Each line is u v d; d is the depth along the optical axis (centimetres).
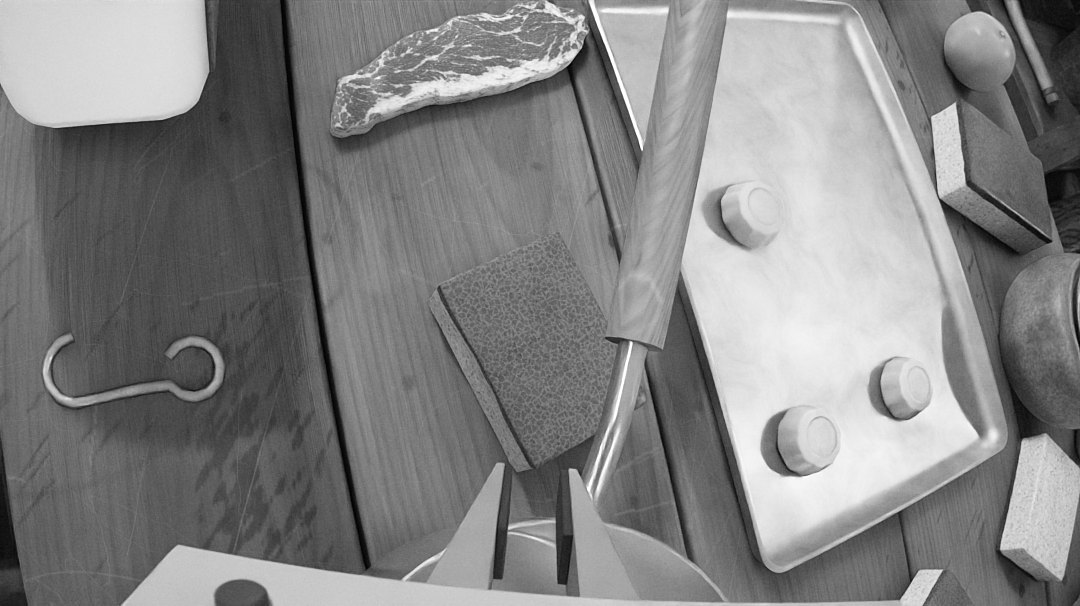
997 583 37.5
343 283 29.2
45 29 18.7
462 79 32.2
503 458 29.6
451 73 32.1
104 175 26.8
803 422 32.8
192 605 7.1
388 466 28.0
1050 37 168.1
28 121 26.1
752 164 37.5
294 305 28.3
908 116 44.3
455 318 28.0
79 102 23.1
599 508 22.5
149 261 26.7
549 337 29.0
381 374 28.8
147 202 27.2
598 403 29.0
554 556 28.6
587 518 14.4
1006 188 41.4
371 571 24.4
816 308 36.5
